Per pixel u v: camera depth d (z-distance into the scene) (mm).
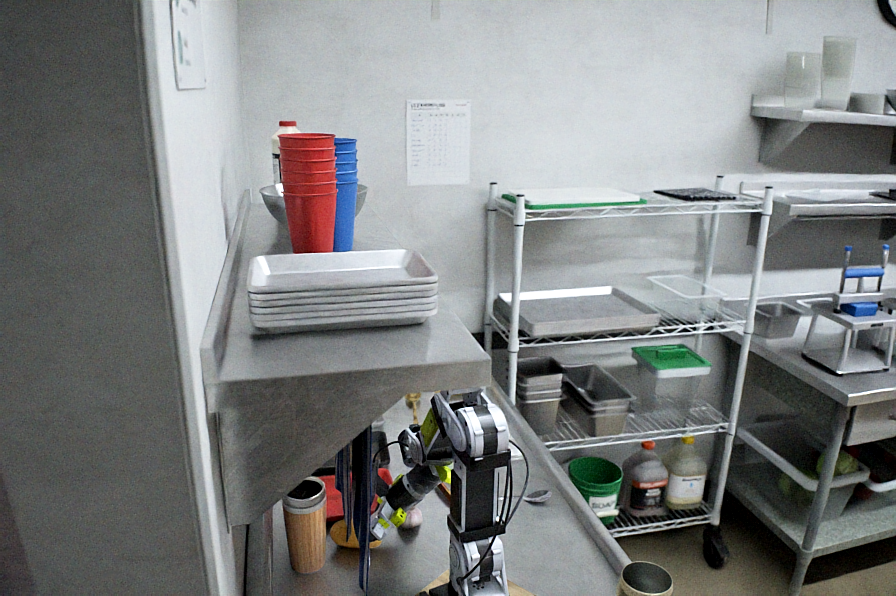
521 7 2143
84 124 479
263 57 2035
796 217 2406
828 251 2676
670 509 2834
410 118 2176
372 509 1476
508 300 2410
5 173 477
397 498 1331
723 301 2616
